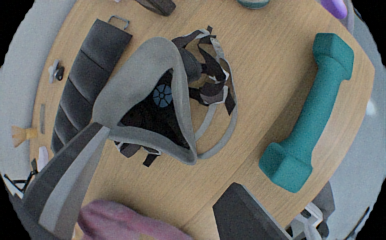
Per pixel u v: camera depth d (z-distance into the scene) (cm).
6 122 24.9
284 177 14.0
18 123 31.8
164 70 16.2
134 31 23.1
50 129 32.0
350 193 71.4
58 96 29.8
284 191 19.1
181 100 14.5
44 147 33.6
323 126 13.8
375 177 59.9
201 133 21.4
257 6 17.1
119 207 21.8
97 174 27.5
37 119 34.8
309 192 18.1
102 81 23.4
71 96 24.7
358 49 13.5
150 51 15.1
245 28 18.8
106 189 27.3
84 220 18.9
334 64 12.3
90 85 23.2
